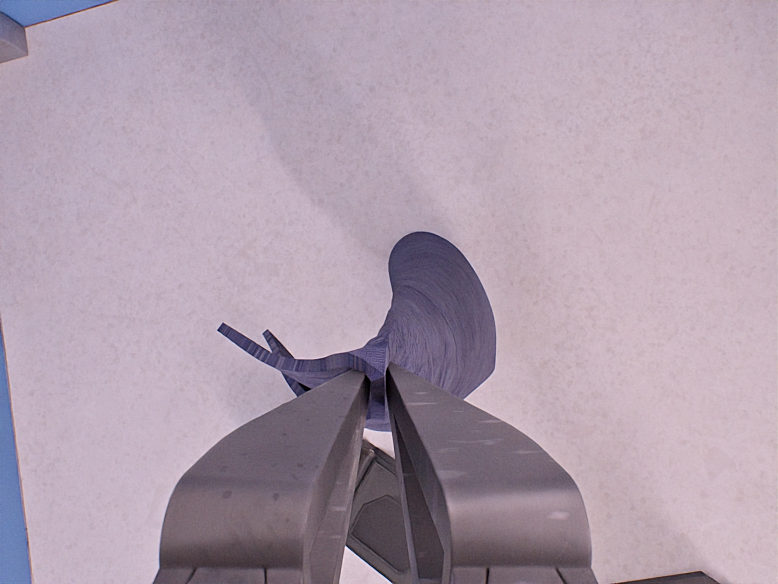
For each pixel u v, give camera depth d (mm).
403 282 222
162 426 526
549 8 510
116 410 534
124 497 525
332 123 529
